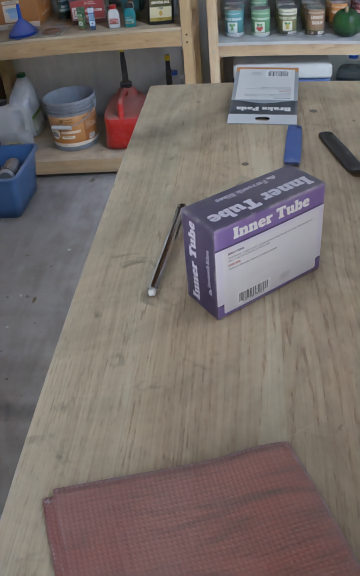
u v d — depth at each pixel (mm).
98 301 494
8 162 2339
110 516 332
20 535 330
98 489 346
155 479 350
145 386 417
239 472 347
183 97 842
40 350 1746
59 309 1888
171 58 2661
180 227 546
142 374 426
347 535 317
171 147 712
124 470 363
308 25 2183
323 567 295
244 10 2489
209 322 464
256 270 457
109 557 311
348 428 375
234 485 341
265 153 683
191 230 439
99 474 361
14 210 2324
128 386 418
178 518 328
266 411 392
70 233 2233
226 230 417
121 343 453
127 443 379
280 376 415
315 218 468
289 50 2188
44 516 340
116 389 416
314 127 733
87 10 2142
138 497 341
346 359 422
